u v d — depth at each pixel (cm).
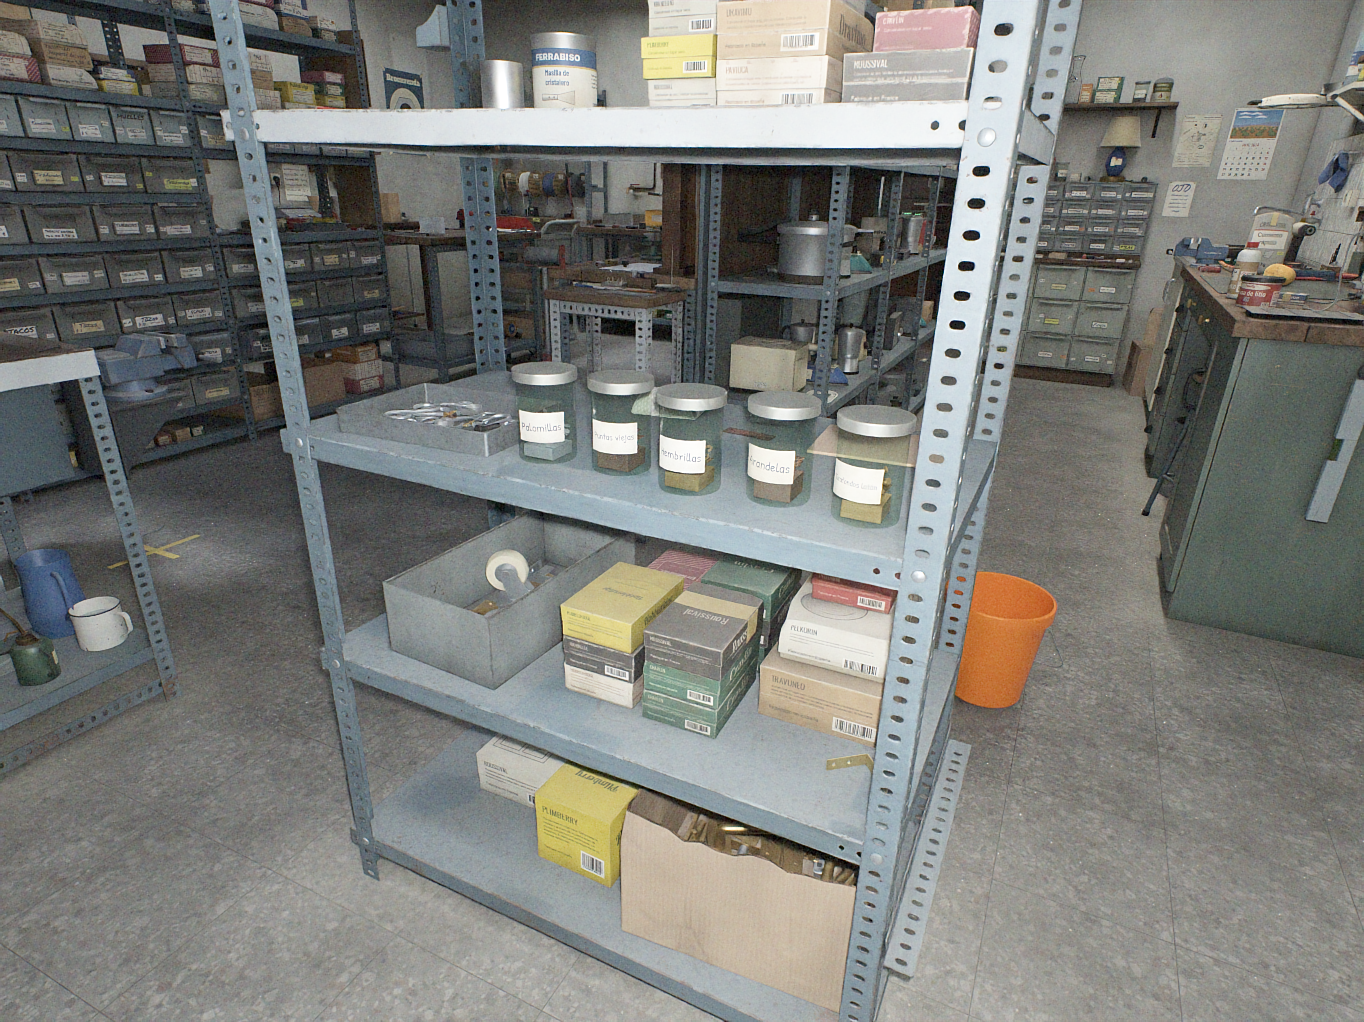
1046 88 104.0
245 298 369.1
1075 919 144.1
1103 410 485.5
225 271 360.2
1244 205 512.9
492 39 700.0
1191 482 247.6
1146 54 509.1
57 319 304.5
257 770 174.3
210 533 287.3
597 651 116.7
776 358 283.0
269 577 257.2
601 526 154.0
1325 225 410.8
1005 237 555.9
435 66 670.2
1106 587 266.1
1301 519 223.7
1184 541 238.6
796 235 263.9
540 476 101.9
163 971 130.6
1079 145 539.9
